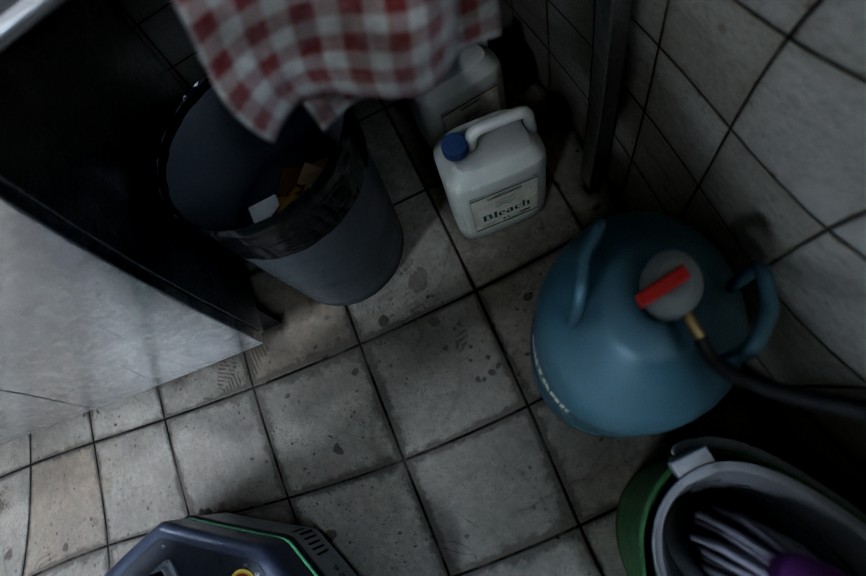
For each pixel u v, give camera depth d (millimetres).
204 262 846
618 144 862
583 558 687
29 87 534
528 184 874
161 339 786
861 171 368
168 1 961
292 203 639
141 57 949
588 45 795
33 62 559
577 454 771
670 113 627
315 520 854
